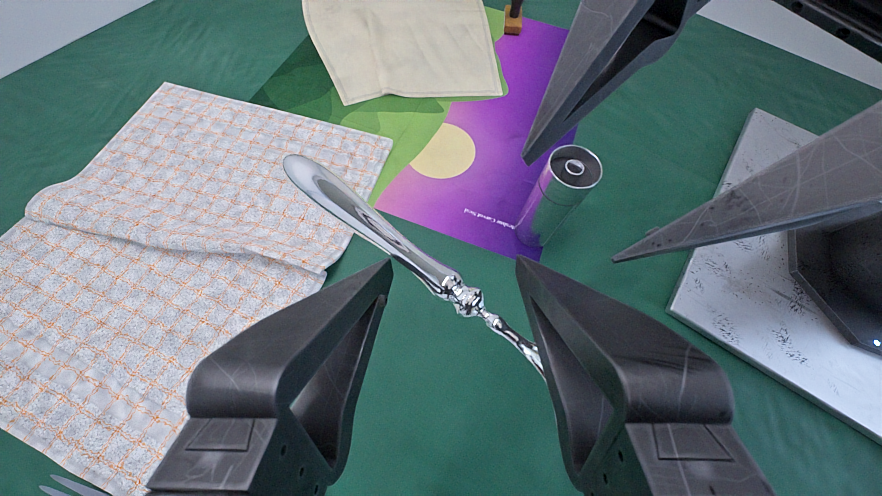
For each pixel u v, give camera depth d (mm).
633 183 419
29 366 297
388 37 509
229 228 355
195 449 62
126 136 407
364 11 510
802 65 533
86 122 418
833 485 292
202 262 345
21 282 327
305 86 461
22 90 435
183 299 328
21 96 430
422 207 389
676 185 421
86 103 431
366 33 511
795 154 74
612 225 392
